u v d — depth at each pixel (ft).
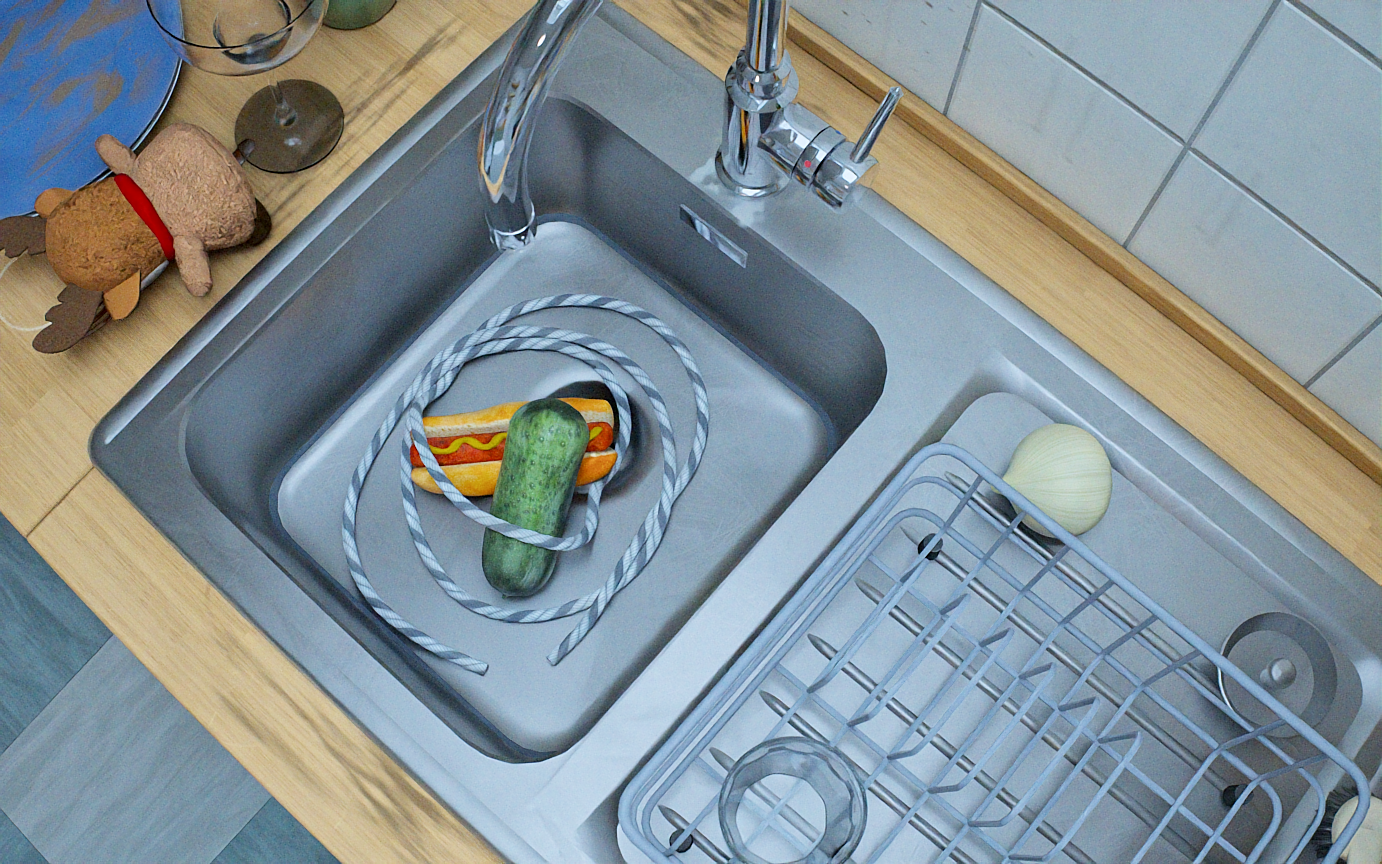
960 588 2.706
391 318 3.383
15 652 5.673
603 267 3.574
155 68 3.092
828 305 3.040
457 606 3.280
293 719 2.678
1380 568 2.793
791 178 2.847
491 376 3.479
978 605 2.780
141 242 2.767
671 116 3.125
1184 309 2.910
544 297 3.520
